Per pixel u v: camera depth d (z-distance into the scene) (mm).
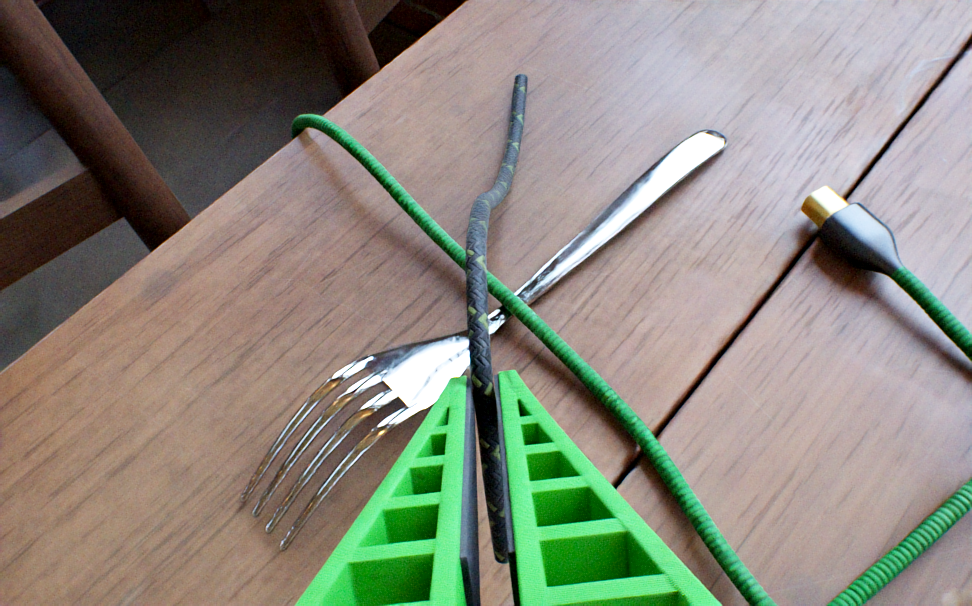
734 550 193
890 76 277
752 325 228
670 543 196
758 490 201
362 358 219
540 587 91
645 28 307
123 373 246
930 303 215
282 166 289
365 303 249
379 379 214
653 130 276
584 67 299
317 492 203
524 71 302
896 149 258
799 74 283
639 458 216
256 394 236
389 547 105
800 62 286
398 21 1557
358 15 565
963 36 283
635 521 104
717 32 301
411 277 253
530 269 249
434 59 313
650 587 89
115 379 245
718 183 259
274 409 232
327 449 204
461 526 110
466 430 147
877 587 180
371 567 103
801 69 284
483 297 177
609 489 114
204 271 265
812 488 199
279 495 216
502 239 257
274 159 292
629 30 308
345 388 233
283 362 241
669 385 220
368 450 221
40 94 438
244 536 211
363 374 235
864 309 226
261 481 219
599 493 113
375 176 260
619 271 244
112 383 244
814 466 203
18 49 418
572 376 226
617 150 273
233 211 279
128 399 240
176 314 256
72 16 1734
